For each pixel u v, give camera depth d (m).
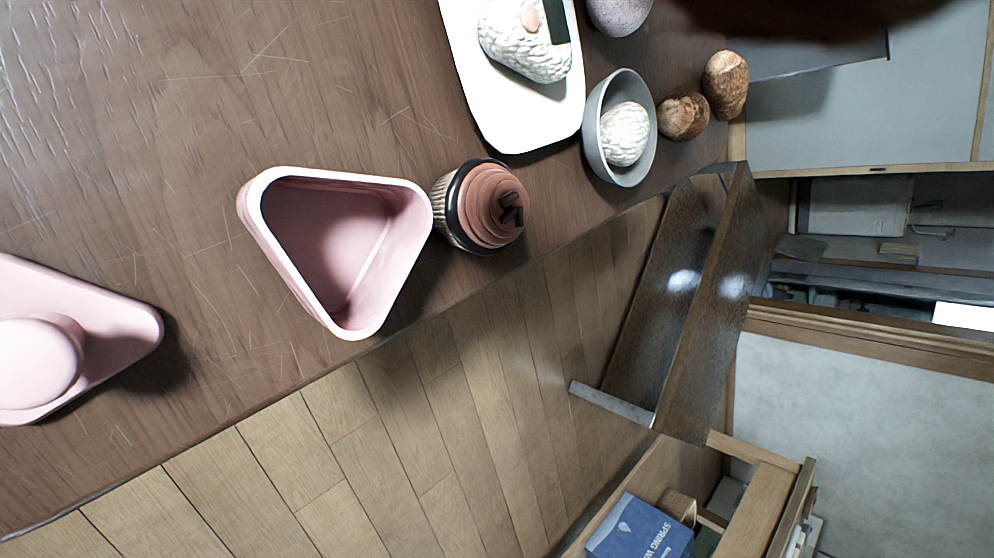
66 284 0.143
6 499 0.142
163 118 0.162
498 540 1.518
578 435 1.786
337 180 0.174
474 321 1.265
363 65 0.215
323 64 0.202
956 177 3.201
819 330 2.517
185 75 0.165
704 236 2.030
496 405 1.391
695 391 1.508
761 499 1.468
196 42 0.165
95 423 0.160
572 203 0.355
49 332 0.118
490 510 1.458
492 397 1.372
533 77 0.274
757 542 1.325
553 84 0.303
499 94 0.269
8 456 0.142
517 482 1.540
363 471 1.075
